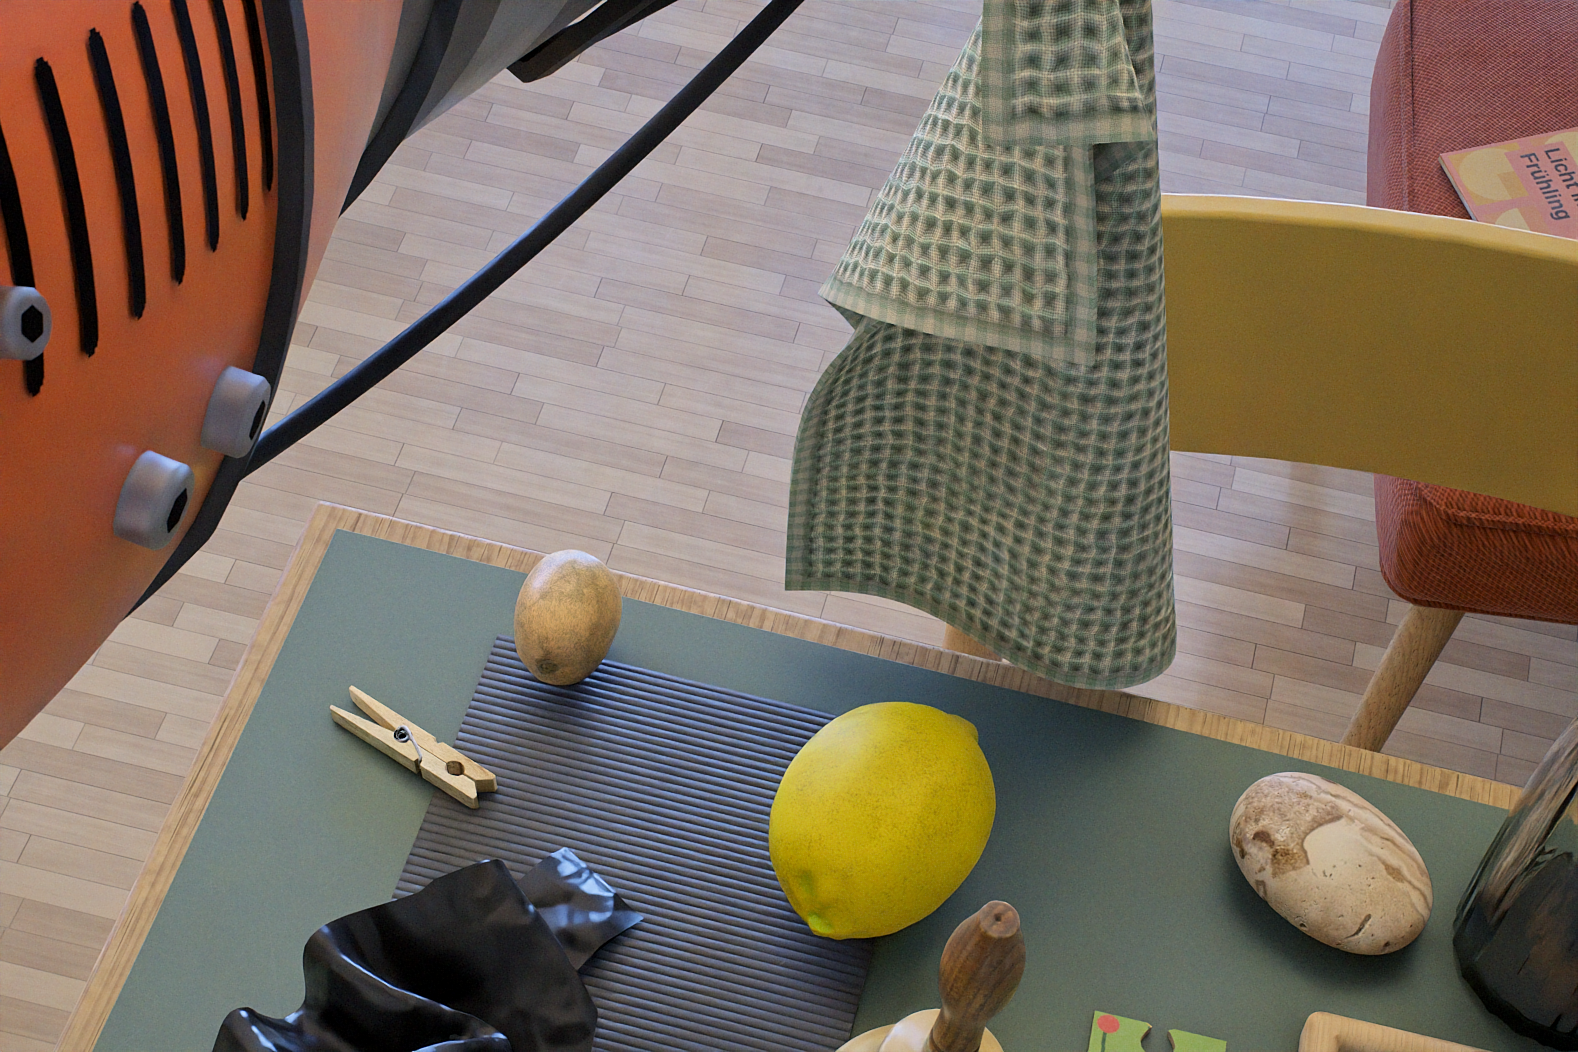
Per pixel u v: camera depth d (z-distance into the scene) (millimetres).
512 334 2161
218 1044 964
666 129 466
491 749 1072
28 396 162
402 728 1067
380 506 2052
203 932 1022
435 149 2278
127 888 1848
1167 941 1041
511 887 991
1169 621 1066
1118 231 916
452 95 351
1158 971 1034
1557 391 1206
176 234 177
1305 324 1203
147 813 1883
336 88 218
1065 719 1100
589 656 1068
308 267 220
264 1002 1006
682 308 2188
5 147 157
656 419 2117
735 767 1073
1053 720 1099
